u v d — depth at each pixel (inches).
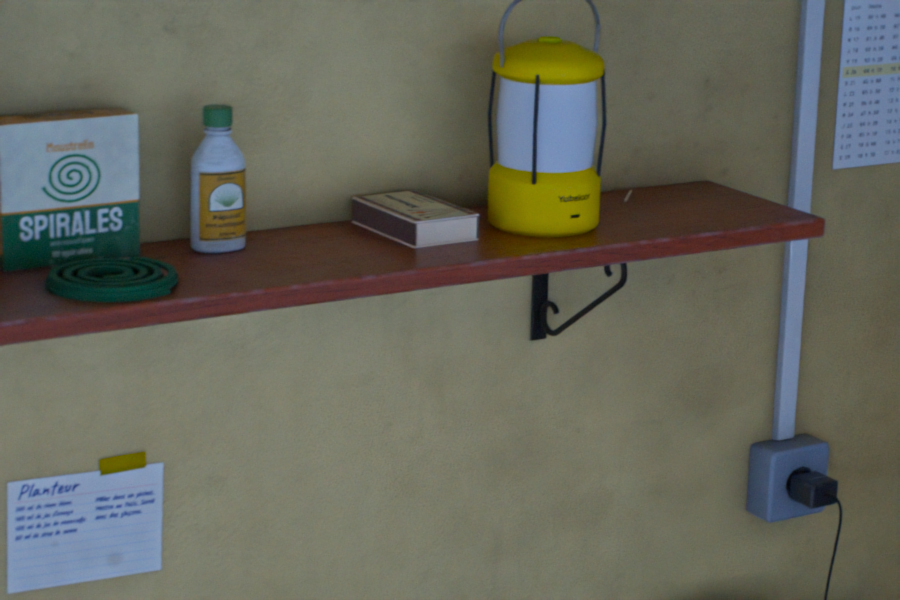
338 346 88.34
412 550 92.84
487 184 90.05
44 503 83.27
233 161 80.75
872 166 100.76
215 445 86.56
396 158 87.48
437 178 88.72
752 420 100.93
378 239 84.20
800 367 101.63
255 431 87.35
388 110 86.72
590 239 85.34
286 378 87.46
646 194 92.77
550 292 93.11
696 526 100.82
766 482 100.61
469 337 91.54
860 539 106.58
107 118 78.65
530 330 93.05
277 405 87.56
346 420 89.44
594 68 84.20
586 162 85.48
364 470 90.53
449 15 87.05
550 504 96.06
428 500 92.60
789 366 100.62
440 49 87.24
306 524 89.73
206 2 81.49
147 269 78.10
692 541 100.93
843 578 106.66
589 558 98.00
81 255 79.49
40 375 81.89
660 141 94.08
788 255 99.10
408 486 91.88
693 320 97.58
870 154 100.44
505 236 85.30
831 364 102.60
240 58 82.80
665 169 94.60
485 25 88.04
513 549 95.63
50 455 82.95
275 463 88.21
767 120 96.84
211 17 81.75
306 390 88.09
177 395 85.11
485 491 94.03
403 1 85.81
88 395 83.13
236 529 88.06
